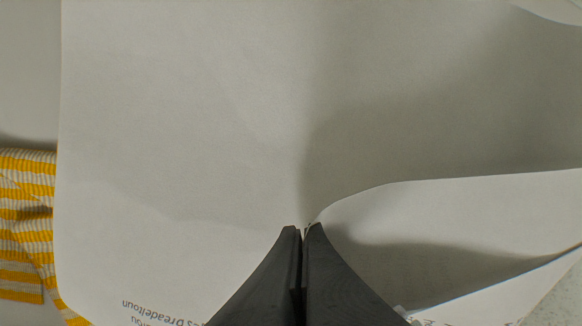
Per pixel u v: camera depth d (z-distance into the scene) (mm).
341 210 121
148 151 146
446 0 131
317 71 131
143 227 148
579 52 148
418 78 127
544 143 141
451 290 124
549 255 114
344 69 129
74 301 166
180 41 139
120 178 149
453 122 127
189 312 146
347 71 129
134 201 148
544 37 146
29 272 443
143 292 149
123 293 151
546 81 144
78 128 150
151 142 146
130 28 140
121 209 150
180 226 145
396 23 128
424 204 115
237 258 143
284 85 133
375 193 117
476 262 118
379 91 128
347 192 133
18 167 413
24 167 412
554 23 148
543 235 110
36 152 414
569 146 142
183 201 145
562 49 148
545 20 147
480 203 109
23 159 412
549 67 145
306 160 135
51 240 418
